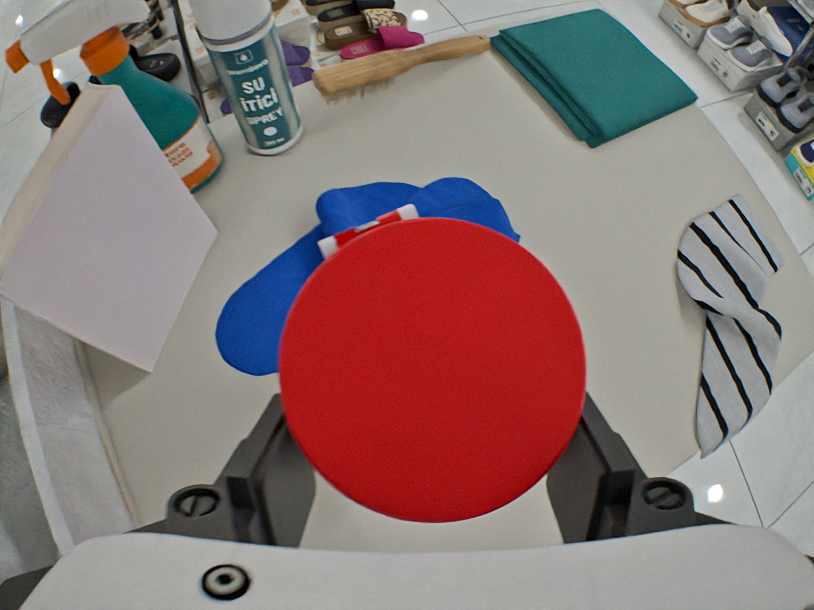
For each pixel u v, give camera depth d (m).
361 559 0.050
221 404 0.355
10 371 0.248
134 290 0.311
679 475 1.038
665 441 0.342
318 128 0.434
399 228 0.107
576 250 0.394
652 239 0.397
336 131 0.433
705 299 0.361
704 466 1.041
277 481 0.096
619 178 0.417
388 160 0.421
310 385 0.100
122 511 0.294
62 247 0.228
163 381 0.360
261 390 0.359
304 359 0.101
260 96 0.350
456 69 0.458
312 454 0.097
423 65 0.460
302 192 0.412
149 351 0.352
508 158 0.422
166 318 0.363
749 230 0.398
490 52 0.467
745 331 0.362
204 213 0.368
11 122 1.449
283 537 0.096
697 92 1.430
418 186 0.413
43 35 0.205
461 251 0.106
